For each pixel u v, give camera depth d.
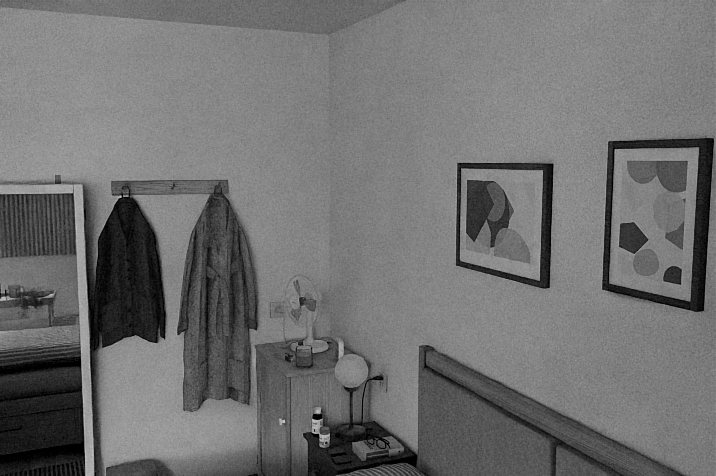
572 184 2.001
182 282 3.448
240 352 3.590
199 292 3.435
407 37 2.869
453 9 2.540
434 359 2.669
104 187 3.286
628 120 1.800
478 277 2.466
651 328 1.761
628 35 1.789
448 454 2.562
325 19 3.259
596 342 1.942
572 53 1.979
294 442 3.210
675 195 1.651
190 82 3.395
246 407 3.689
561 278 2.063
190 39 3.375
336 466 2.813
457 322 2.609
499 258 2.310
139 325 3.381
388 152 3.076
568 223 2.024
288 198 3.661
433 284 2.761
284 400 3.206
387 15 3.027
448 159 2.616
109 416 3.407
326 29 3.510
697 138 1.613
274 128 3.591
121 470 3.284
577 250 1.994
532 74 2.144
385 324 3.183
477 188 2.410
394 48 2.980
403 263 2.991
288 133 3.624
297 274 3.727
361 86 3.309
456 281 2.602
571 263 2.020
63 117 3.184
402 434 3.074
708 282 1.604
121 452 3.448
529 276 2.169
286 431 3.198
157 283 3.370
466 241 2.490
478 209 2.410
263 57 3.529
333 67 3.620
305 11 3.083
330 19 3.258
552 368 2.119
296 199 3.680
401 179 2.974
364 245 3.359
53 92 3.157
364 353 3.417
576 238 1.996
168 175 3.399
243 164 3.544
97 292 3.231
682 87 1.645
